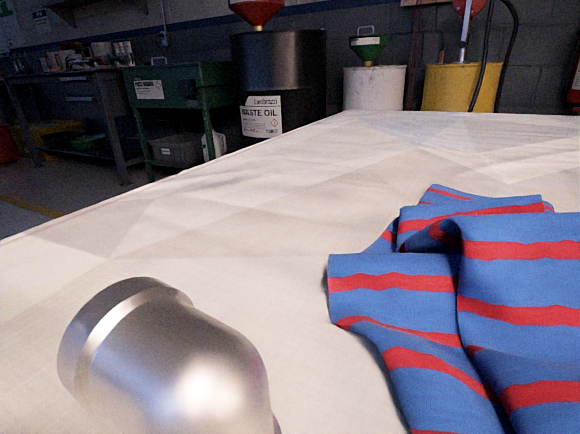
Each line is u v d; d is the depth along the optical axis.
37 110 4.197
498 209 0.153
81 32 3.350
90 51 3.131
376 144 0.403
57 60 3.120
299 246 0.187
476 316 0.119
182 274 0.167
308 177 0.299
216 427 0.057
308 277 0.160
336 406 0.099
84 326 0.071
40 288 0.161
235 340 0.068
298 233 0.201
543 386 0.084
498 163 0.311
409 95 2.057
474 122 0.507
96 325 0.070
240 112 1.982
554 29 1.610
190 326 0.069
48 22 3.546
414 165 0.317
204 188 0.284
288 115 1.852
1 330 0.135
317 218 0.219
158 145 2.548
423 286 0.127
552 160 0.312
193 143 2.532
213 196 0.266
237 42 1.787
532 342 0.110
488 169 0.296
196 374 0.060
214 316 0.137
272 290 0.152
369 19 2.003
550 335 0.109
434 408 0.085
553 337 0.109
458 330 0.121
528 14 1.636
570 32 1.585
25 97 4.414
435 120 0.537
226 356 0.064
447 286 0.126
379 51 1.689
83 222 0.231
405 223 0.170
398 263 0.133
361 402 0.100
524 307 0.111
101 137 3.333
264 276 0.162
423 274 0.128
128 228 0.219
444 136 0.426
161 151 2.569
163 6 2.721
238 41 1.778
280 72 1.756
